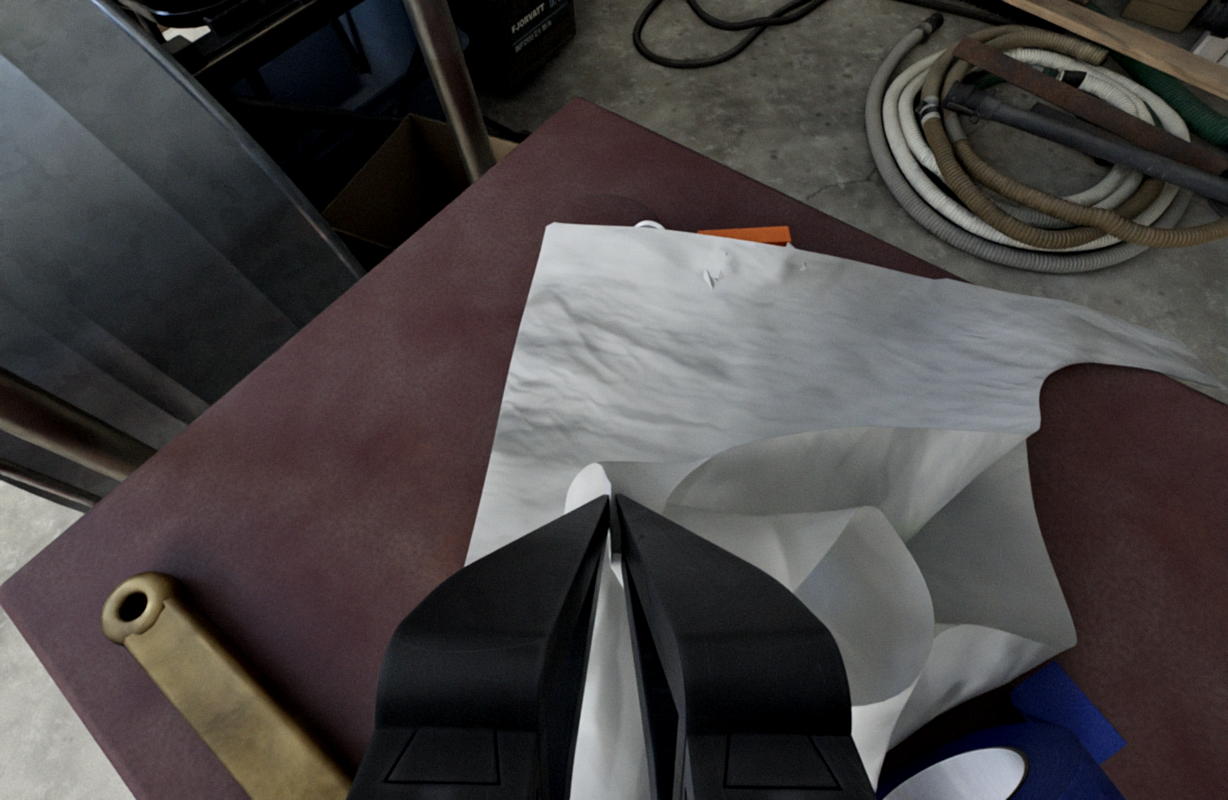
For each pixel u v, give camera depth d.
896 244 1.131
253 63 0.780
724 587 0.083
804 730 0.065
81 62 0.516
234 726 0.229
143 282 0.550
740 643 0.068
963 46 1.227
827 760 0.063
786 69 1.393
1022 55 1.302
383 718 0.066
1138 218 1.069
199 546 0.275
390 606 0.258
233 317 0.607
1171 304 1.038
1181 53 1.181
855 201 1.188
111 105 0.521
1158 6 1.365
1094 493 0.266
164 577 0.258
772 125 1.305
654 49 1.454
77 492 0.343
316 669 0.248
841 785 0.060
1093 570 0.251
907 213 1.166
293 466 0.292
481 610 0.075
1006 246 1.116
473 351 0.319
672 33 1.481
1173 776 0.216
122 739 0.239
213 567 0.270
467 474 0.286
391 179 0.981
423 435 0.297
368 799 0.059
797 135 1.286
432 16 0.338
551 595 0.081
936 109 1.159
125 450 0.332
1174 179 1.011
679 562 0.094
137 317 0.555
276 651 0.252
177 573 0.270
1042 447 0.278
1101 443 0.277
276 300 0.627
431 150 1.025
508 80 1.324
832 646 0.068
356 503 0.281
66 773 0.784
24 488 0.552
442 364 0.316
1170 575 0.248
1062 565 0.253
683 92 1.372
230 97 0.766
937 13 1.403
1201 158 1.107
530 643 0.069
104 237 0.528
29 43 0.511
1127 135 1.145
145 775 0.233
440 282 0.342
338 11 0.831
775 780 0.061
